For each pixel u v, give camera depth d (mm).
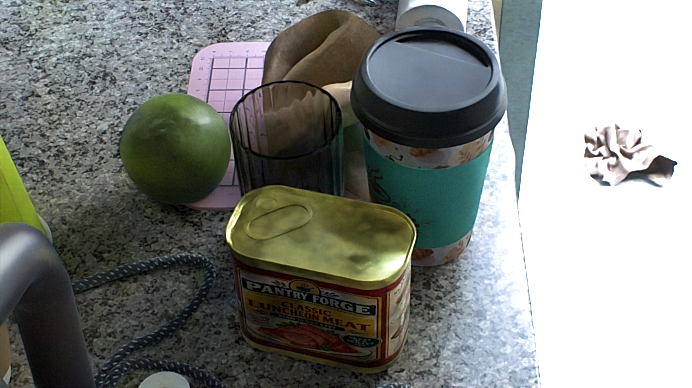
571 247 1961
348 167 765
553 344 1813
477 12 914
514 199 762
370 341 639
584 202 2039
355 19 788
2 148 676
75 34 902
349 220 638
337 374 662
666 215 2012
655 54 2341
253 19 912
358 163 769
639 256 1944
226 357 672
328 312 630
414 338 680
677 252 1949
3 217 682
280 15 915
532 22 1237
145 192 730
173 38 896
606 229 1993
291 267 610
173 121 709
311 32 808
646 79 2284
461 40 669
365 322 627
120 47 889
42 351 541
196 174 713
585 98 2245
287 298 632
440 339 679
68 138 813
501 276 713
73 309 540
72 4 931
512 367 663
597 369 1776
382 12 916
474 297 702
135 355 674
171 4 929
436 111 621
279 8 922
